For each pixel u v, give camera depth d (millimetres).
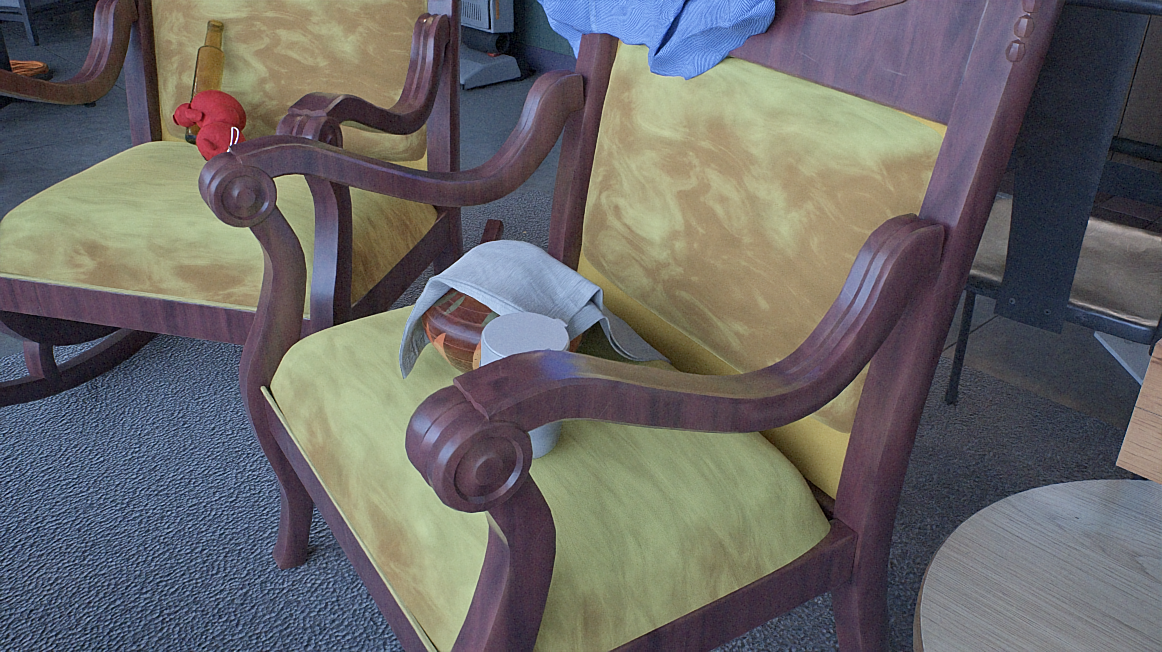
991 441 1828
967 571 952
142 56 1976
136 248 1592
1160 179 2867
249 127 1954
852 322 953
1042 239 1300
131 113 2022
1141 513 1030
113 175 1718
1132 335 1291
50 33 4731
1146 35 2765
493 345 966
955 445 1816
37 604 1446
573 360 805
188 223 1588
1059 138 1208
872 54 1032
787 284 1121
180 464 1744
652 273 1325
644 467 1047
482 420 729
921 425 1872
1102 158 1190
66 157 3186
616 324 1285
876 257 942
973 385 1999
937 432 1852
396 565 1017
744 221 1169
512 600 837
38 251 1636
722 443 1089
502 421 735
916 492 1694
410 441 759
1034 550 979
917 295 994
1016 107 919
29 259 1643
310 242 1560
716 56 1220
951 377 1911
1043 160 1238
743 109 1166
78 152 3230
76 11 5182
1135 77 2820
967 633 882
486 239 2239
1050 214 1272
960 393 1972
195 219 1591
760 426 912
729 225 1191
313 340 1304
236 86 1927
